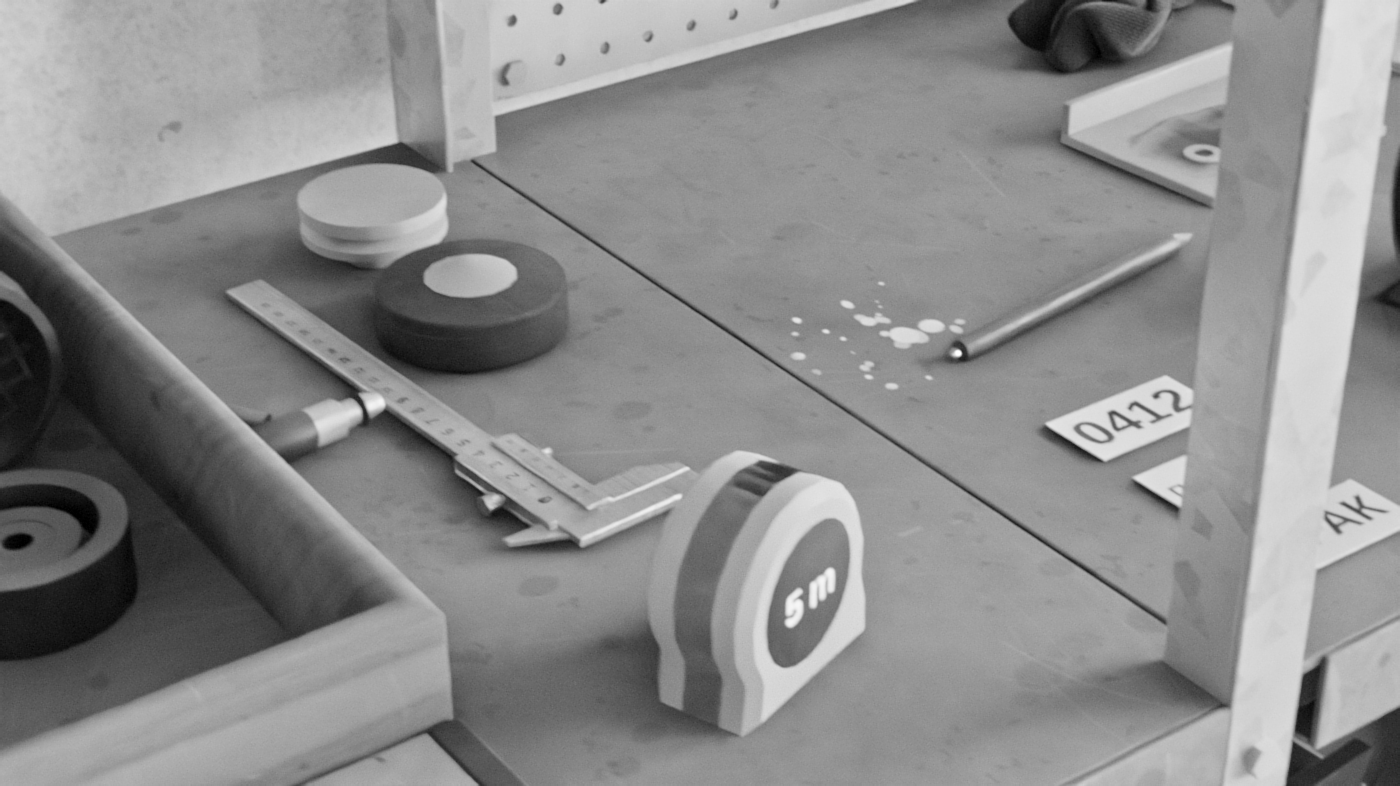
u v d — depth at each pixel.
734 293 0.944
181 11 1.069
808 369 0.890
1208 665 0.711
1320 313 0.650
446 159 1.044
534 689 0.719
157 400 0.771
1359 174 0.634
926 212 1.007
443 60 1.021
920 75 1.140
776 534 0.676
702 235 0.990
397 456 0.837
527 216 1.007
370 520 0.801
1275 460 0.666
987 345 0.895
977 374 0.885
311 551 0.691
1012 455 0.835
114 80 1.064
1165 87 1.095
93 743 0.606
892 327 0.918
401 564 0.778
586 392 0.876
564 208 1.014
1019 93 1.119
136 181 1.091
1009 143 1.069
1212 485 0.685
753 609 0.674
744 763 0.687
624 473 0.815
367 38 1.132
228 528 0.749
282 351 0.905
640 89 1.127
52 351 0.799
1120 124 1.074
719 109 1.106
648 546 0.786
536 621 0.750
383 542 0.790
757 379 0.883
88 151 1.071
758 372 0.888
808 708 0.709
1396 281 0.948
